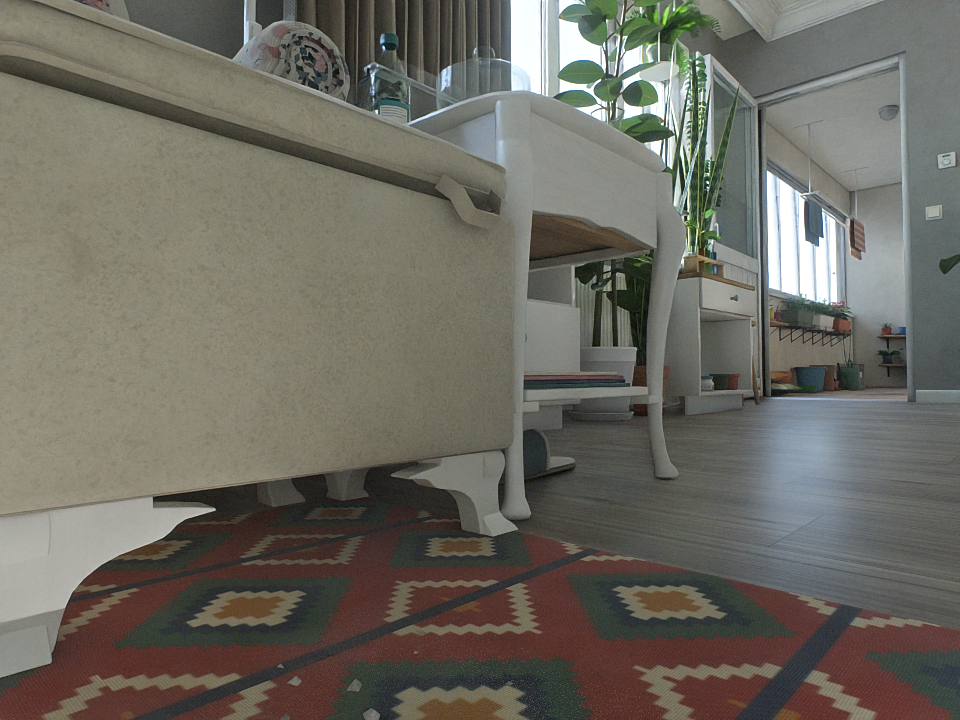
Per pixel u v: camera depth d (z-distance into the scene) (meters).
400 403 0.534
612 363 2.253
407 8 1.955
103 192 0.370
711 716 0.291
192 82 0.409
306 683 0.323
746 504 0.792
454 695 0.311
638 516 0.727
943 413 2.640
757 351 4.322
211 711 0.296
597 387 0.916
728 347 3.048
